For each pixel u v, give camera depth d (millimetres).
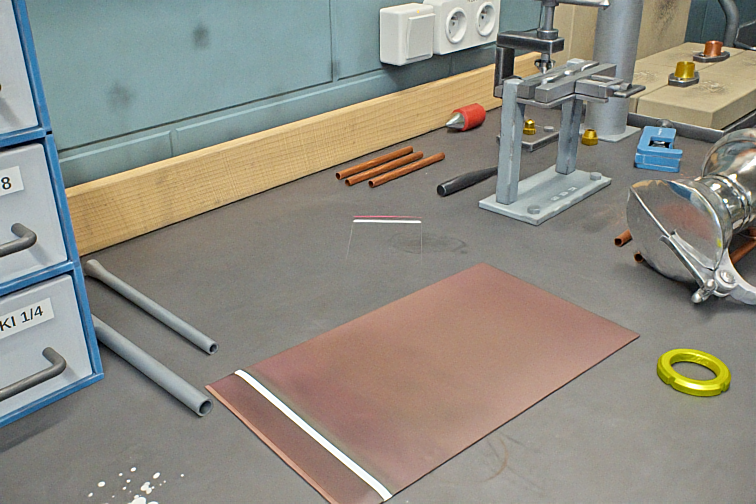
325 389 564
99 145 775
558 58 1201
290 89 940
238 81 878
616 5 1018
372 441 512
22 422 538
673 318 655
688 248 676
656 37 1399
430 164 1006
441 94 1122
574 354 603
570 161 938
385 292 700
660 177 956
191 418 540
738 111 1146
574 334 629
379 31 1024
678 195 667
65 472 492
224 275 732
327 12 946
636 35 1041
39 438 522
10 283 506
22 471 494
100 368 578
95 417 542
